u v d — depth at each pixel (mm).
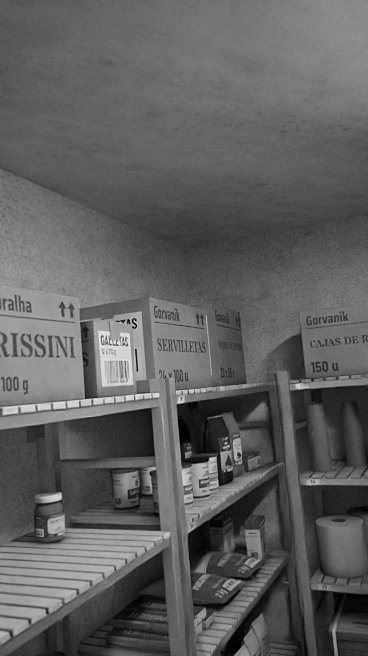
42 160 1736
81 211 2157
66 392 1345
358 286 2632
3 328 1188
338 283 2671
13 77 1281
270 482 2747
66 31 1136
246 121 1590
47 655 1532
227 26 1162
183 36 1183
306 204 2401
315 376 2298
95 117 1495
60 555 1409
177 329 1915
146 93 1396
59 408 1166
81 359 1413
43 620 1058
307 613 2202
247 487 2187
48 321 1318
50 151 1677
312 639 2188
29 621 1021
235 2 1092
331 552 2223
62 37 1153
